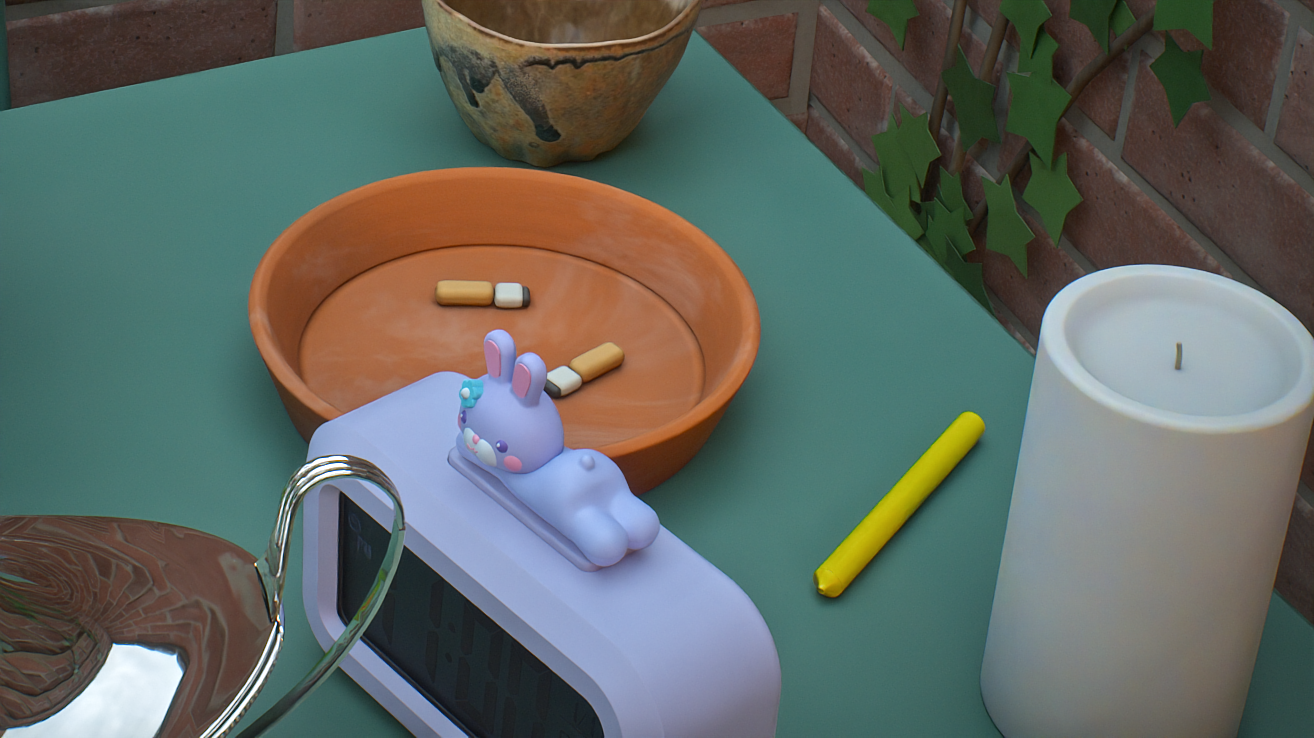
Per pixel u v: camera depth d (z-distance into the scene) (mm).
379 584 615
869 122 1747
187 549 625
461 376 727
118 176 941
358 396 832
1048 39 1511
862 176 1769
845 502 814
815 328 887
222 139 964
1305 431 679
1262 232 1380
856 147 1776
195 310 878
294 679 740
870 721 737
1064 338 690
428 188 897
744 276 861
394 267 890
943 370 871
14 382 842
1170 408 678
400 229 894
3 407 832
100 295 882
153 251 904
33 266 894
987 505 816
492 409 672
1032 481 701
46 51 1585
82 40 1590
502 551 669
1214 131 1405
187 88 991
